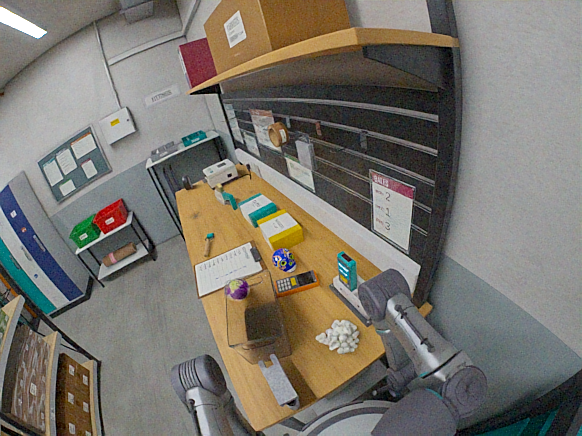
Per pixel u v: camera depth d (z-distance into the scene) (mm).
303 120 862
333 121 707
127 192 2571
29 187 1783
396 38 216
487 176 371
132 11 1460
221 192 1503
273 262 959
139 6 1431
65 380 1018
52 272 1969
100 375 1465
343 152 740
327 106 695
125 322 1994
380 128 549
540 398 197
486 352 483
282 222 1126
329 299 814
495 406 436
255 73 1119
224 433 258
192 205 1681
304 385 580
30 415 456
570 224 206
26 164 1697
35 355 865
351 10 451
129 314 2080
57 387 910
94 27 1493
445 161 404
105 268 2589
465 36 265
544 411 155
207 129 2749
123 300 2269
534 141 242
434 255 535
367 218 783
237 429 347
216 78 707
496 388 439
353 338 621
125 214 2510
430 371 264
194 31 1738
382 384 1166
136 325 1947
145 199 2723
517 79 220
